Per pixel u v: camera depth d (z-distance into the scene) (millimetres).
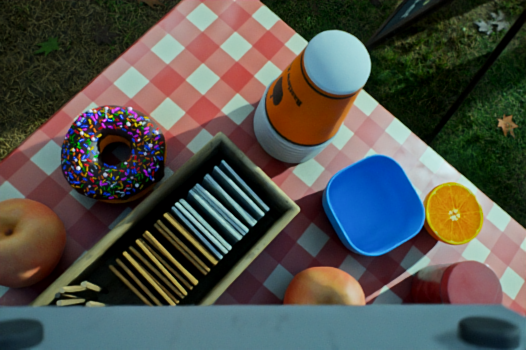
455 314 59
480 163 1621
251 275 496
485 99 1694
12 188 472
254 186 475
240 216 450
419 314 59
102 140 470
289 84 421
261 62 558
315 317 57
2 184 471
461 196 529
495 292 463
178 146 514
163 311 59
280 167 531
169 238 422
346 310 60
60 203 477
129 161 456
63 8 1473
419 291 507
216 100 535
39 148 486
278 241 510
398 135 569
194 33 550
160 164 465
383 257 529
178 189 474
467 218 525
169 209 489
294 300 442
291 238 514
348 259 520
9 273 391
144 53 532
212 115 530
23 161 480
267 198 473
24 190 473
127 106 514
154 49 536
